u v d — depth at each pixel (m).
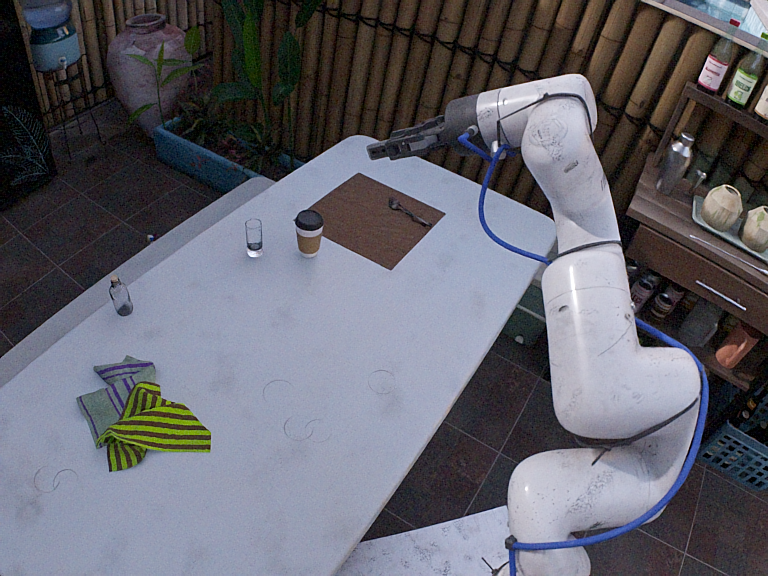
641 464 0.458
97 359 0.951
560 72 1.732
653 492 0.444
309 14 1.899
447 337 1.108
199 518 0.776
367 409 0.963
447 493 1.628
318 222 1.150
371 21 1.984
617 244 0.530
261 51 2.377
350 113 2.328
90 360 0.946
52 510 0.730
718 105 1.321
